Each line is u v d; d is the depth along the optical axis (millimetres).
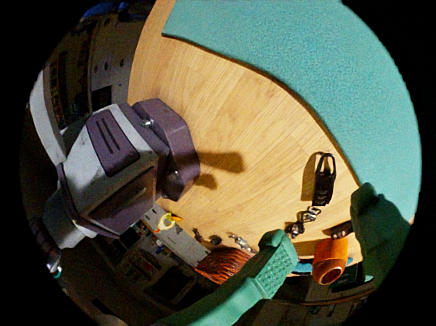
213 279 417
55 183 1024
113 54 705
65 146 85
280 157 153
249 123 154
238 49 106
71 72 495
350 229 112
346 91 69
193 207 347
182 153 202
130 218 197
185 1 75
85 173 94
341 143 96
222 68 132
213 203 282
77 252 753
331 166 118
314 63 75
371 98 50
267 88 121
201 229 409
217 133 186
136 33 695
